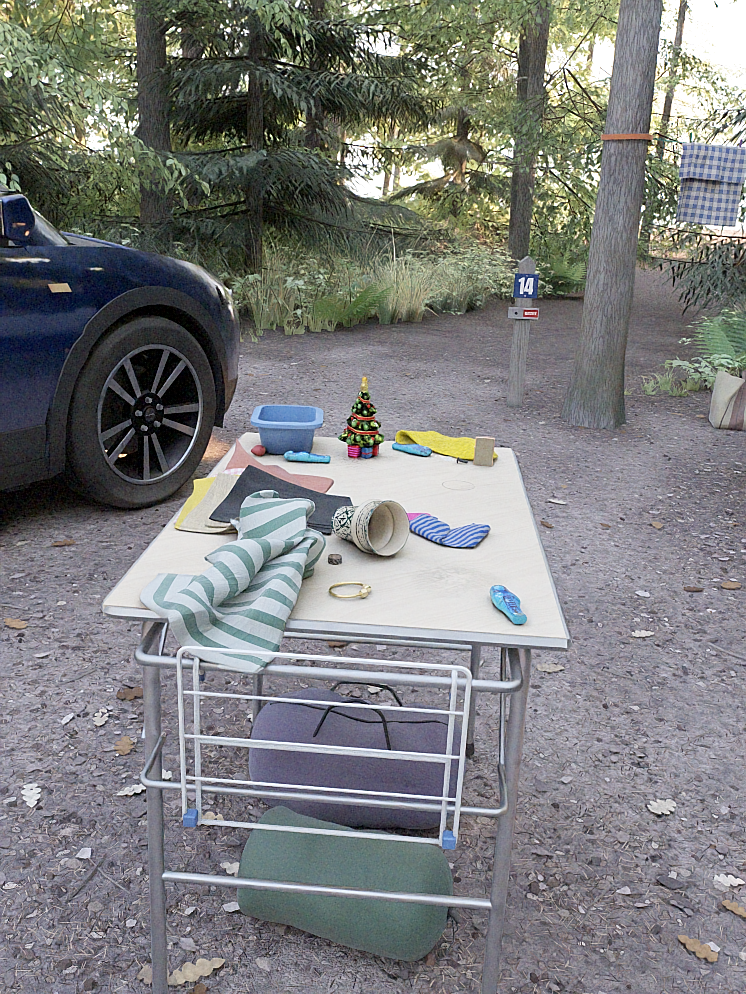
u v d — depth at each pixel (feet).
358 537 4.308
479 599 3.955
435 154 63.907
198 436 12.343
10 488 10.311
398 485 5.480
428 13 33.404
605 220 16.529
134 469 11.784
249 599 3.788
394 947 4.841
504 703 4.162
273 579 3.726
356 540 4.324
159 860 4.288
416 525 4.689
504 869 4.155
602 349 17.075
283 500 4.133
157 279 11.269
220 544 4.441
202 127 32.725
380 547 4.435
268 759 5.945
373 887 4.900
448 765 3.614
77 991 4.737
